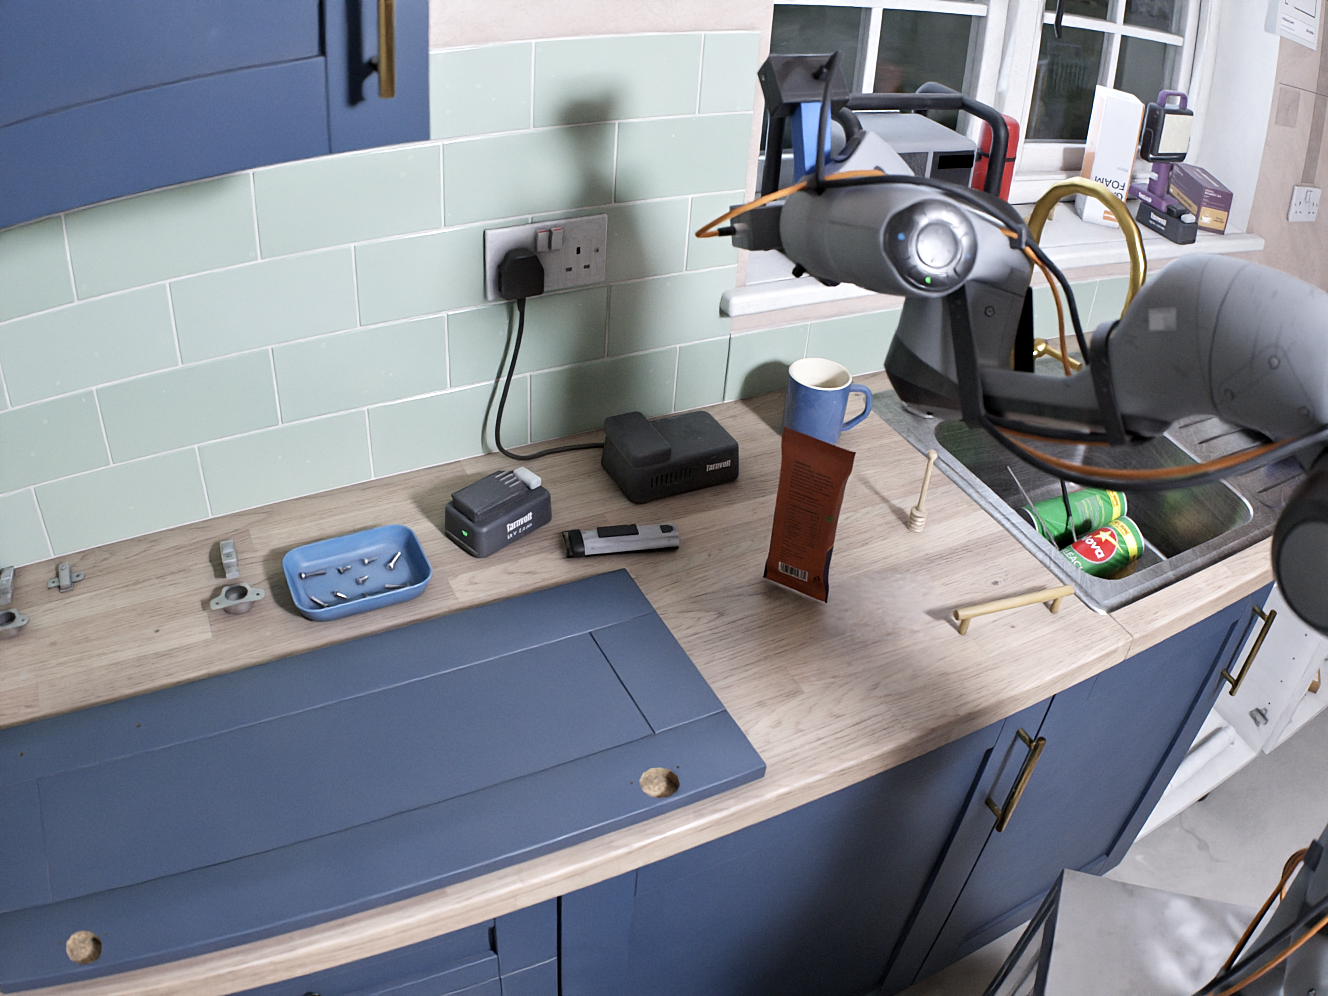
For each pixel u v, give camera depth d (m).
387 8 0.630
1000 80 1.584
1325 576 0.518
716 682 1.057
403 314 1.176
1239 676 1.391
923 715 1.033
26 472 1.058
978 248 0.738
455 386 1.263
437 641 1.053
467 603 1.126
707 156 1.228
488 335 1.243
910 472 1.365
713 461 1.291
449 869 0.845
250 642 1.058
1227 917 1.006
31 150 0.601
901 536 1.258
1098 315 1.734
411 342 1.202
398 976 0.914
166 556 1.152
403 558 1.170
